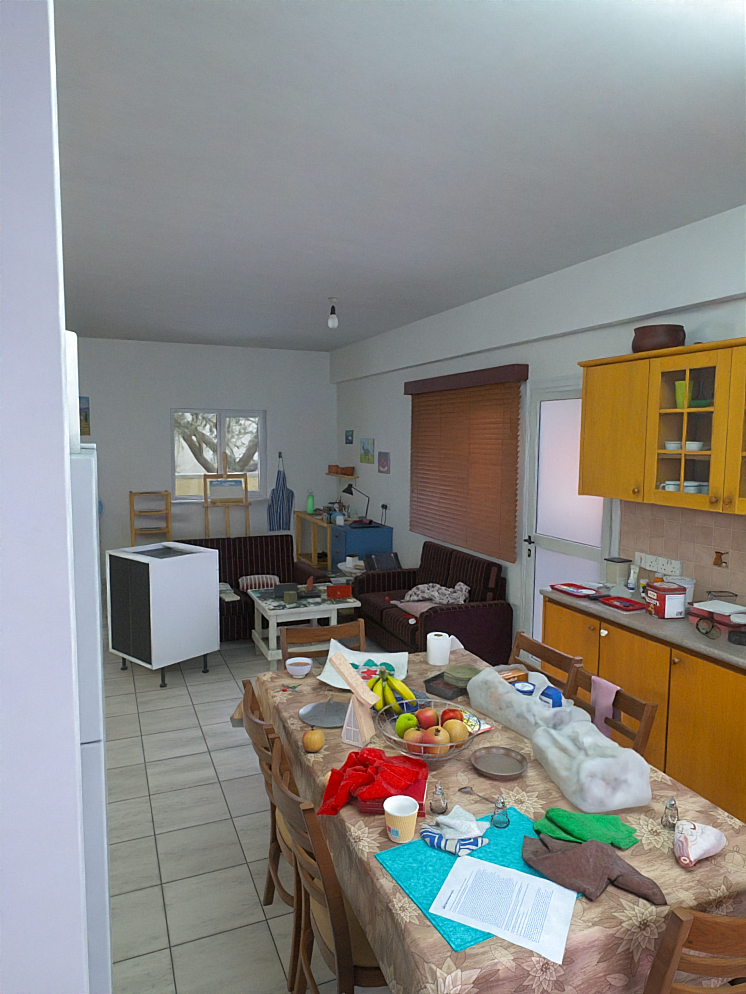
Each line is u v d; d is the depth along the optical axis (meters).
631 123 2.265
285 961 2.209
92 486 1.089
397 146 2.459
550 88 2.042
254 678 4.773
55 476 0.930
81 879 0.997
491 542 5.179
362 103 2.143
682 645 2.818
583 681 2.519
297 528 8.512
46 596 0.940
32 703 0.946
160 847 2.813
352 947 1.705
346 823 1.707
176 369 7.827
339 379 8.223
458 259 4.022
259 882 2.598
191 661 5.120
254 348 8.165
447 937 1.314
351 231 3.487
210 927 2.359
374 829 1.680
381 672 2.321
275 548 6.298
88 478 1.085
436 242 3.673
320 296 5.125
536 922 1.358
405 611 5.200
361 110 2.189
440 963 1.254
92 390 7.491
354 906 1.662
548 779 1.932
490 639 4.864
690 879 1.499
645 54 1.857
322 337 7.268
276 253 3.921
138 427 7.721
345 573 6.523
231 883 2.591
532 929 1.339
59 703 0.960
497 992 1.268
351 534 6.890
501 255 3.926
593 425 3.662
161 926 2.362
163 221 3.348
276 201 3.048
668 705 2.928
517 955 1.276
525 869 1.523
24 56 0.869
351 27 1.745
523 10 1.669
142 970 2.167
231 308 5.641
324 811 1.768
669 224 3.332
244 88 2.056
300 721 2.310
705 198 2.967
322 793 1.879
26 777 0.952
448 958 1.267
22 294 0.894
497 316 4.942
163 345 7.745
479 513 5.309
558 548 4.494
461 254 3.911
